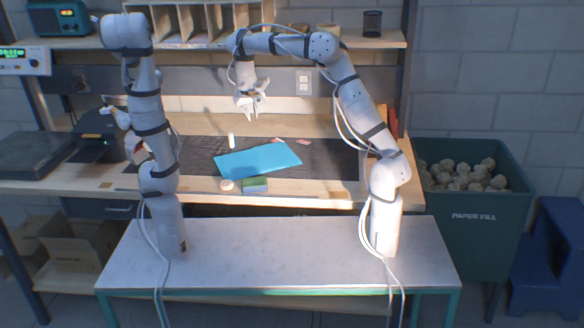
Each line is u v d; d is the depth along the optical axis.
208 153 1.848
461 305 2.192
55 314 2.230
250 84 1.466
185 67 1.870
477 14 1.858
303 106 2.179
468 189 1.909
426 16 1.886
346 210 2.027
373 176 1.206
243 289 1.239
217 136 1.991
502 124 2.103
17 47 1.759
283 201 1.544
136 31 0.991
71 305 2.279
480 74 1.990
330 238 1.403
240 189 1.596
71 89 1.993
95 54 2.165
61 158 1.813
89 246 2.003
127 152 1.439
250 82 1.462
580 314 2.119
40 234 2.030
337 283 1.231
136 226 1.493
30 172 1.672
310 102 2.163
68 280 2.084
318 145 1.879
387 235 1.275
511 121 2.090
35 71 1.759
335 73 1.282
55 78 1.973
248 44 1.337
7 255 1.920
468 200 1.719
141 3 1.730
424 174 1.990
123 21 0.985
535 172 2.218
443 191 1.712
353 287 1.225
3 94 2.352
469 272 1.914
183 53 2.107
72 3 1.869
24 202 2.756
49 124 1.931
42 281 2.084
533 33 1.872
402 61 1.949
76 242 1.986
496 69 1.969
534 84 1.985
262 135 1.986
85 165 1.795
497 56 1.939
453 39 1.923
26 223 2.584
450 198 1.724
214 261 1.327
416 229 1.428
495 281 1.923
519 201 1.693
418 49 1.966
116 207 1.700
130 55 1.016
